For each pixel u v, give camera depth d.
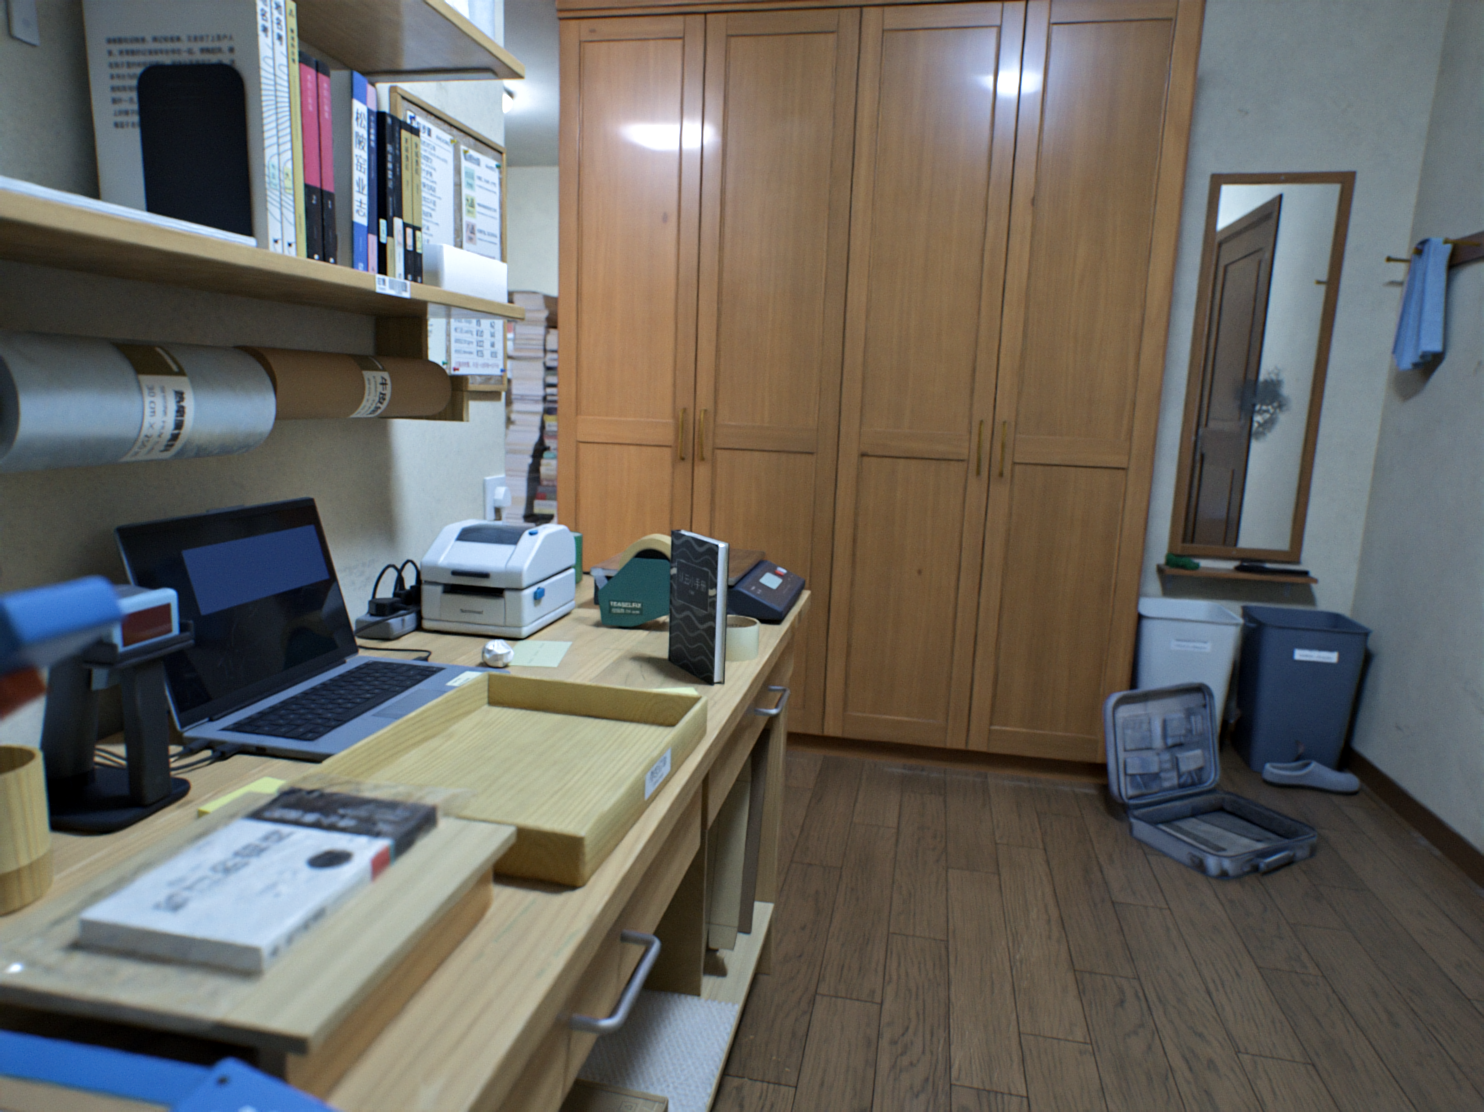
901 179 2.786
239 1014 0.480
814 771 3.021
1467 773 2.530
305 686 1.150
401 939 0.549
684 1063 1.450
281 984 0.504
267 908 0.546
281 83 0.930
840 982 1.933
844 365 2.897
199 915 0.537
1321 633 2.992
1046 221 2.724
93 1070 0.439
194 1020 0.479
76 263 0.894
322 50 1.308
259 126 0.911
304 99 0.964
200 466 1.156
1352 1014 1.889
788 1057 1.707
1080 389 2.779
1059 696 2.934
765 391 2.967
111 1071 0.439
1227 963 2.045
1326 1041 1.805
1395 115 3.015
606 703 1.093
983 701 2.977
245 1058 0.538
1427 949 2.131
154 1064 0.444
